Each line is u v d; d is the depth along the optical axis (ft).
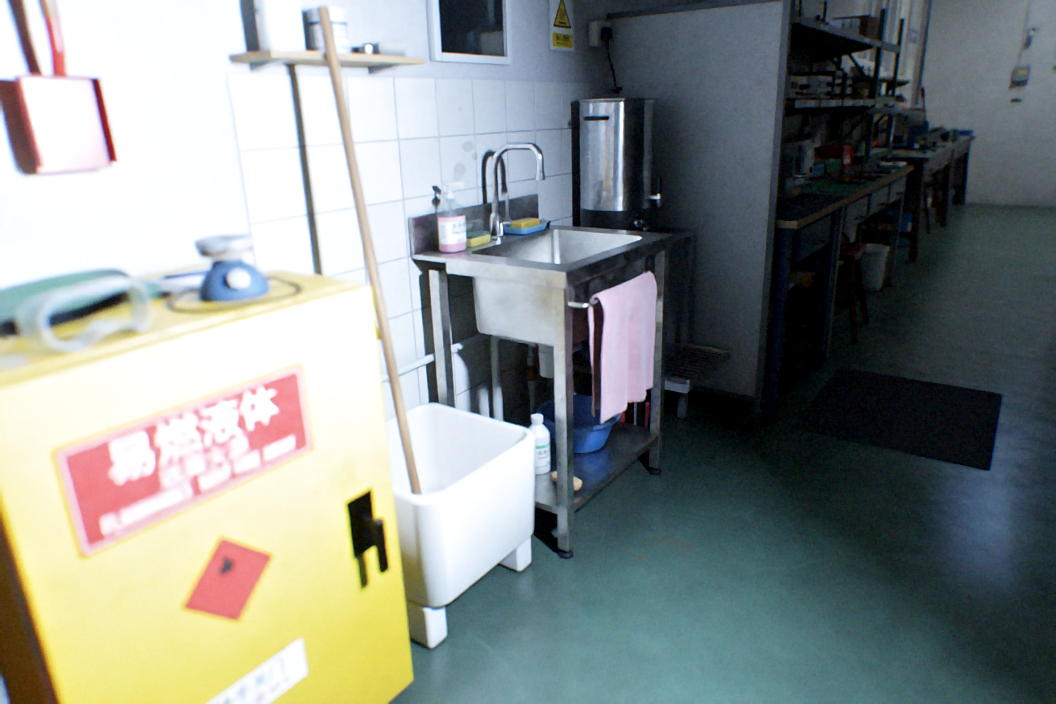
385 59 5.190
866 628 5.311
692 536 6.544
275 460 3.586
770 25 7.392
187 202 4.597
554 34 7.566
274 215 5.125
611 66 8.240
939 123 26.837
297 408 3.650
